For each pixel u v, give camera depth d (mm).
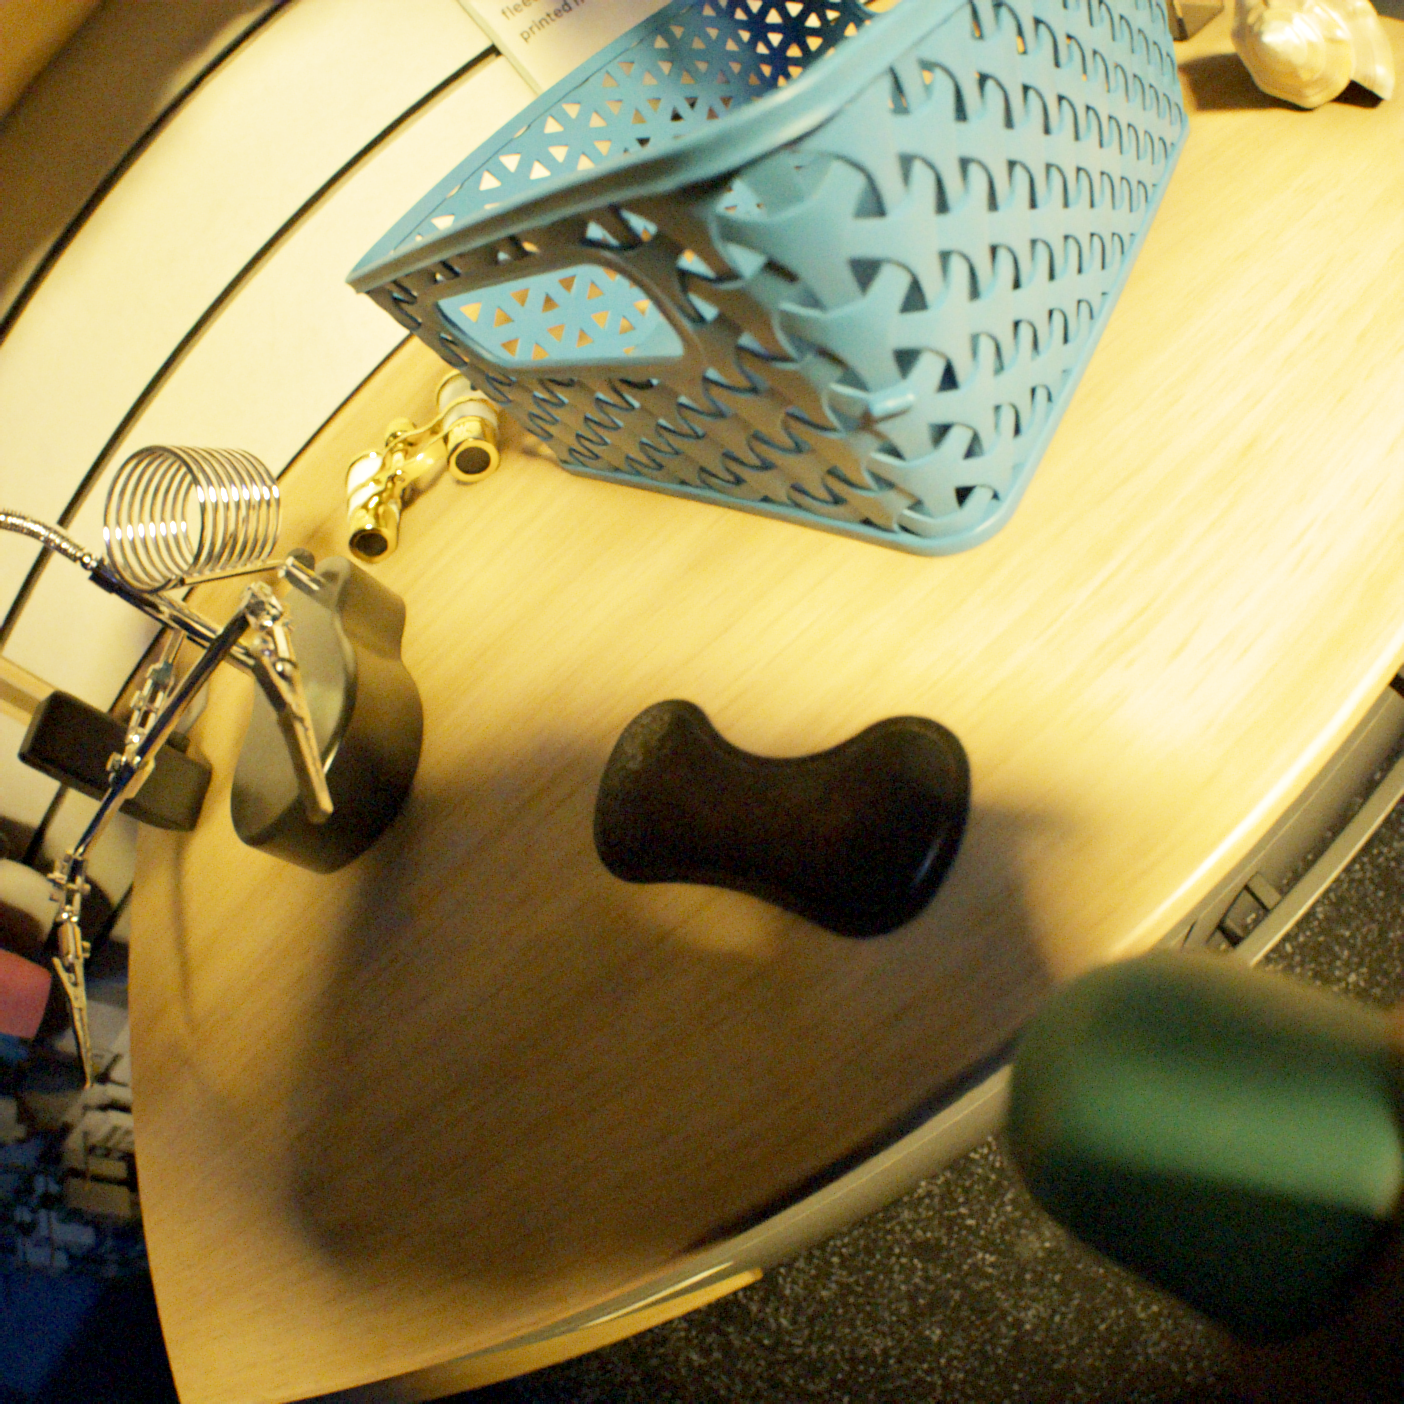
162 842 362
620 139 248
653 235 111
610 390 184
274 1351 158
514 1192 151
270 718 252
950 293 117
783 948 149
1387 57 122
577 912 181
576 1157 148
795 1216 277
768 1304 796
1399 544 109
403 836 232
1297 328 141
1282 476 131
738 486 203
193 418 342
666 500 239
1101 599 145
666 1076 148
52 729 269
